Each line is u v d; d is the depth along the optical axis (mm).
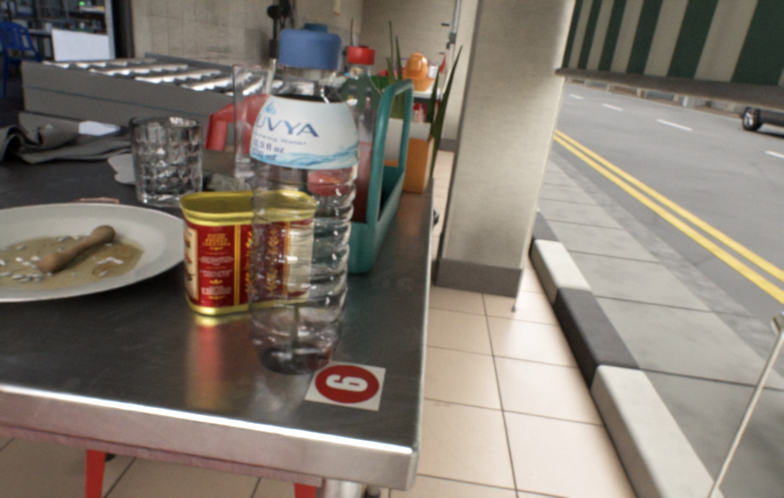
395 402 321
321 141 274
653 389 1538
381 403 318
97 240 471
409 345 385
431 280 2350
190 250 379
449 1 10666
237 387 318
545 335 1980
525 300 2256
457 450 1348
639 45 1167
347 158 286
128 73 1953
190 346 354
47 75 1766
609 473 1329
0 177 662
